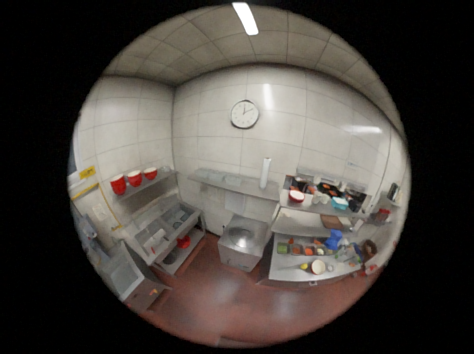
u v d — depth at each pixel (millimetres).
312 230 890
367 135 369
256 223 1188
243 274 1064
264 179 850
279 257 773
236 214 1320
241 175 1078
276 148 855
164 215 1175
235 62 569
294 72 489
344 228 763
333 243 676
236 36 213
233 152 1014
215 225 1612
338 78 287
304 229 927
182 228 1010
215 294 693
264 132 839
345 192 2349
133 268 282
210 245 1544
